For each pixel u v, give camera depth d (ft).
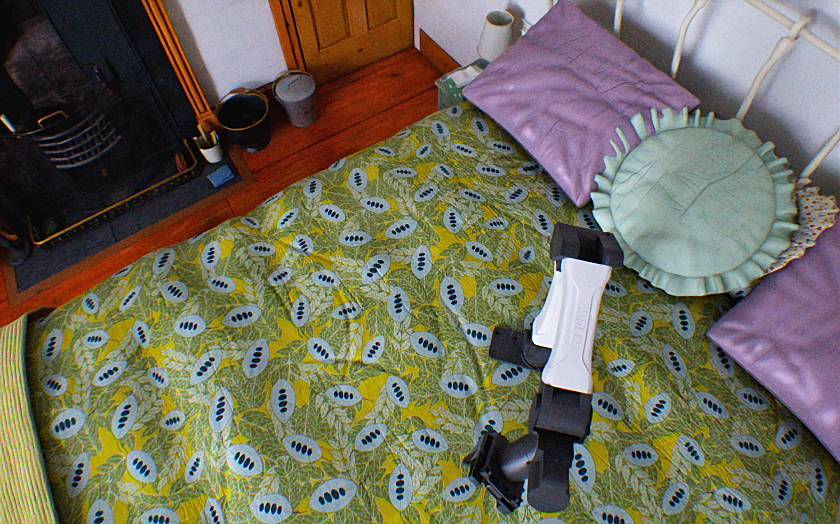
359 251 3.969
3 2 5.763
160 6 5.950
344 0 7.798
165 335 3.560
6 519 2.649
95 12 5.825
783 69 3.849
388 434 3.175
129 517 2.811
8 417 3.076
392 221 4.167
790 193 3.582
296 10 7.366
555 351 2.289
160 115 7.191
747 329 3.315
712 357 3.459
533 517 2.832
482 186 4.390
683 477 2.980
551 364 2.261
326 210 4.279
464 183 4.412
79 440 3.056
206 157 7.545
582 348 2.233
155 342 3.538
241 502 2.884
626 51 4.358
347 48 8.457
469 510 2.878
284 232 4.173
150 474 2.962
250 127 7.177
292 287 3.836
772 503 2.844
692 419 3.177
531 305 3.669
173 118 7.259
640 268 3.831
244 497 2.896
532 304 3.674
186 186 7.383
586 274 2.310
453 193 4.315
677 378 3.336
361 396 3.327
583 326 2.255
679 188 3.700
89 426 3.108
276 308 3.714
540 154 4.345
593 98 4.273
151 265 3.981
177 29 6.457
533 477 2.125
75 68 6.557
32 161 6.378
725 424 3.169
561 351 2.245
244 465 2.993
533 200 4.288
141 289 3.800
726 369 3.413
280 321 3.648
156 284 3.823
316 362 3.461
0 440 2.974
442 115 5.093
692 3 4.293
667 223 3.707
